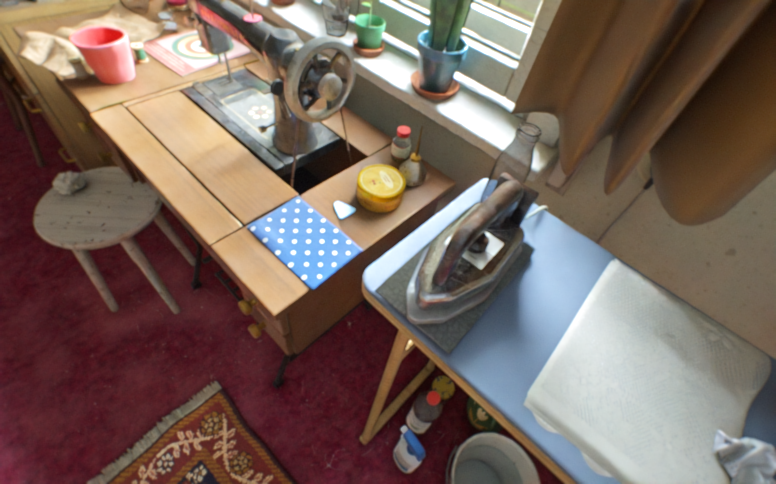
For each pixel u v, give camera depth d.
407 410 1.256
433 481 1.138
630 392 0.479
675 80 0.377
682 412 0.472
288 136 0.793
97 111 0.847
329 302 0.739
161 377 1.233
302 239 0.681
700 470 0.431
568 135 0.481
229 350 1.312
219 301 1.422
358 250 0.679
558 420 0.448
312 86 0.651
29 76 1.213
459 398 1.300
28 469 1.046
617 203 0.737
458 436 1.223
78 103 0.885
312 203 0.742
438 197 0.804
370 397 1.268
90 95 0.874
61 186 1.063
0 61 1.455
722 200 0.408
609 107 0.397
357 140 0.882
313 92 0.660
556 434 0.439
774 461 0.424
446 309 0.499
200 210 0.699
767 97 0.343
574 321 0.536
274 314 0.590
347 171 0.812
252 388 1.244
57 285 1.389
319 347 1.356
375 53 0.901
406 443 1.042
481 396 0.469
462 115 0.798
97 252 1.493
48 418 1.126
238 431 1.152
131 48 1.020
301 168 1.141
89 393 1.180
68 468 1.057
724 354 0.504
